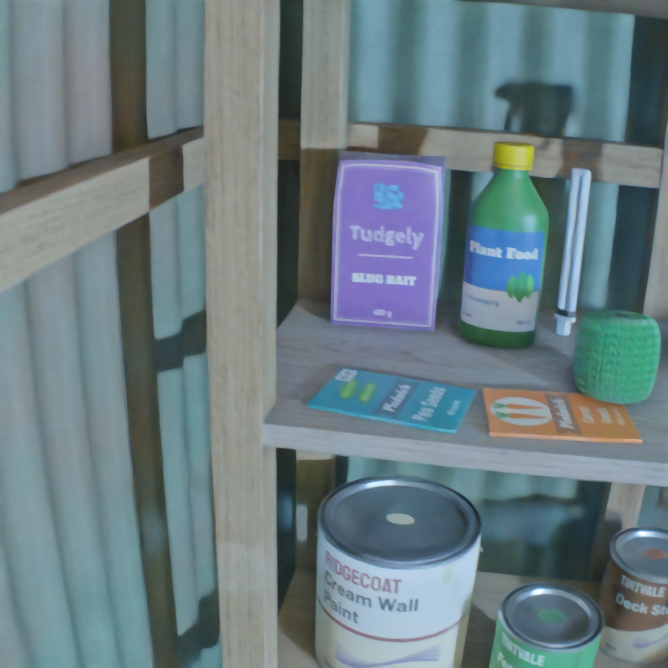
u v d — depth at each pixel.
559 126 0.904
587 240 0.942
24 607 0.596
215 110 0.551
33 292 0.584
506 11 0.873
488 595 1.009
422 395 0.681
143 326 0.776
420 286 0.822
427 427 0.627
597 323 0.662
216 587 1.139
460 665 0.886
